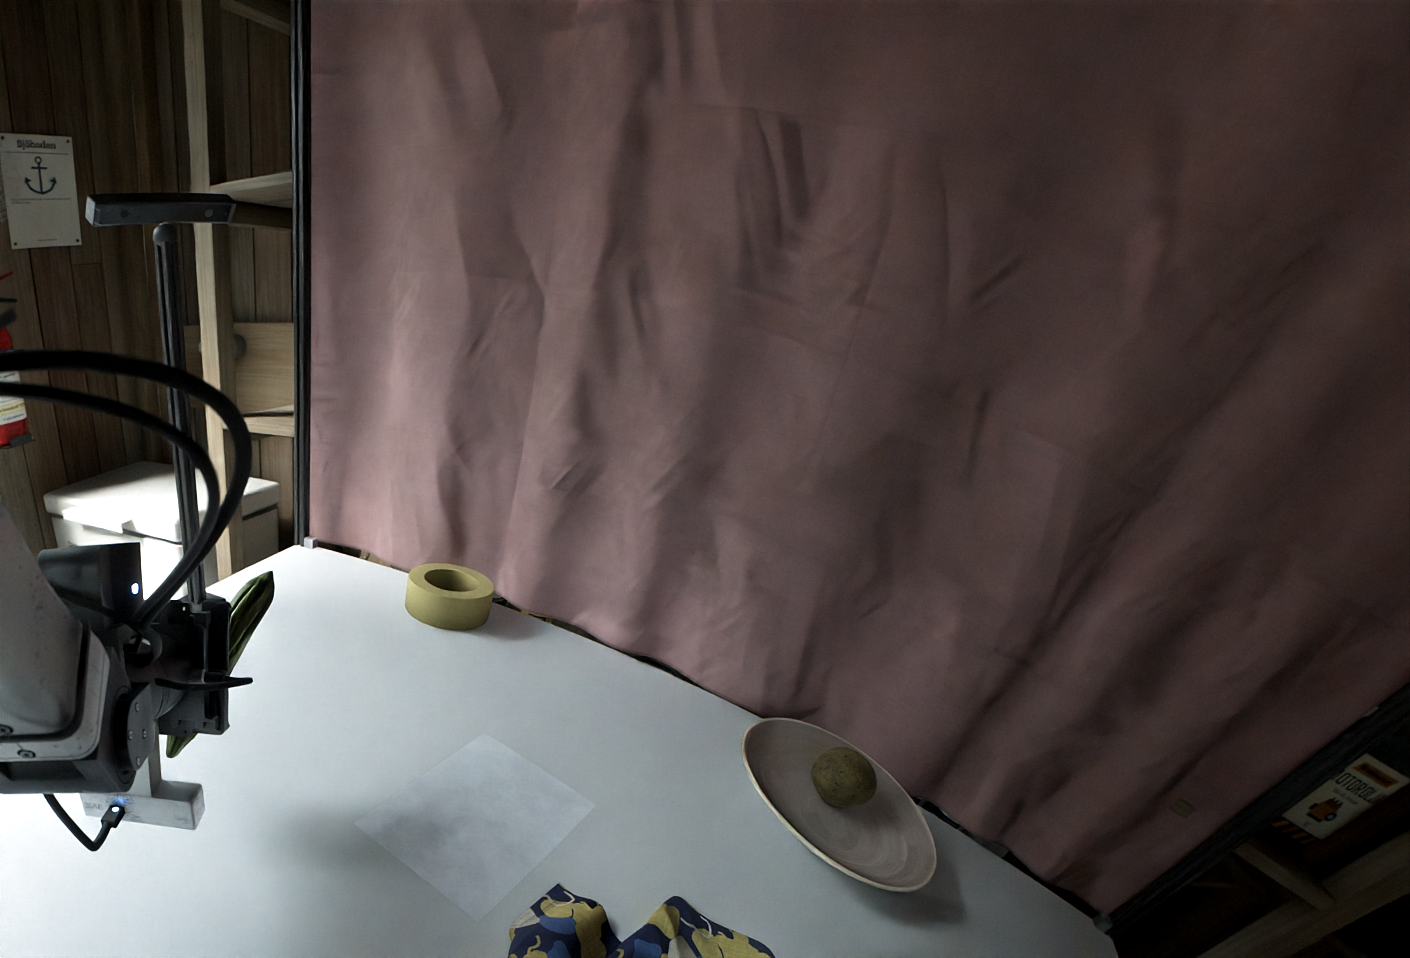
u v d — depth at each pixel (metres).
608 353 0.544
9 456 1.320
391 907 0.490
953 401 0.327
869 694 0.574
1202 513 0.194
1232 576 0.195
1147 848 0.354
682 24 0.246
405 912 0.487
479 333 0.618
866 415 0.392
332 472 0.913
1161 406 0.183
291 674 0.718
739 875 0.502
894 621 0.505
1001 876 0.481
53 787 0.277
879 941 0.439
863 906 0.468
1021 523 0.332
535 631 0.801
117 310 1.287
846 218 0.287
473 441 0.732
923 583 0.455
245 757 0.616
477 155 0.448
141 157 0.983
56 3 0.623
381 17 0.369
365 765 0.606
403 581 0.902
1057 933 0.416
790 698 0.651
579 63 0.322
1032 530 0.325
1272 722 0.205
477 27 0.332
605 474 0.652
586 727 0.651
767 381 0.452
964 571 0.409
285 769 0.603
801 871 0.502
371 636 0.781
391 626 0.800
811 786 0.578
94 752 0.247
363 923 0.480
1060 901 0.446
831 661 0.590
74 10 0.655
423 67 0.395
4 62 0.665
